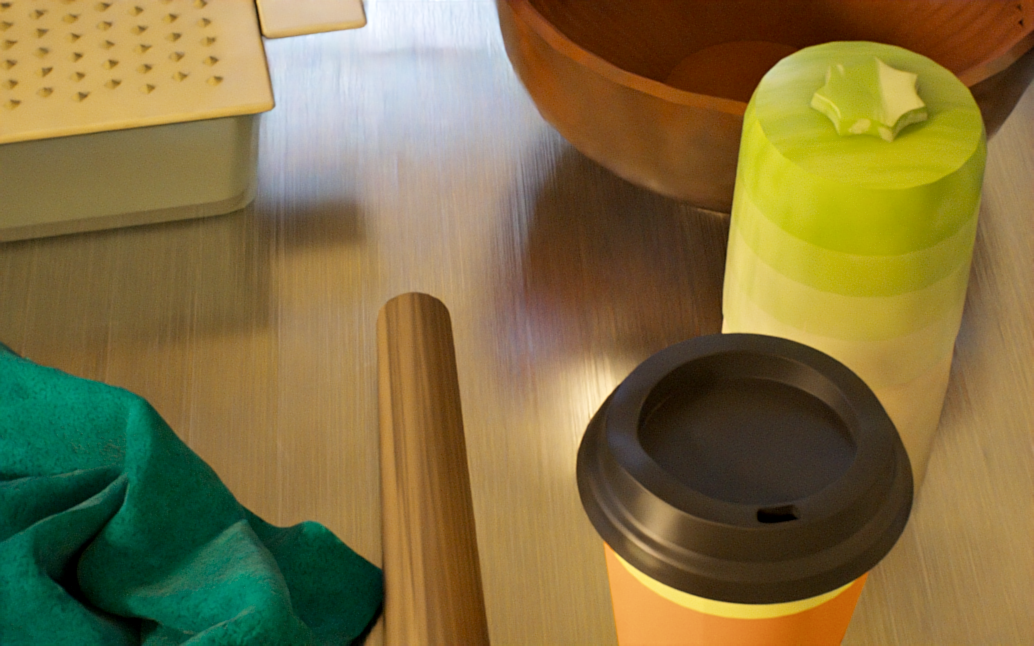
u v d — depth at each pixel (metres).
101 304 0.801
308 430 0.763
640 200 0.838
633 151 0.772
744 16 0.883
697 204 0.787
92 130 0.784
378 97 0.874
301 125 0.863
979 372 0.783
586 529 0.737
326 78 0.881
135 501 0.695
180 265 0.814
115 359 0.784
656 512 0.591
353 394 0.774
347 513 0.740
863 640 0.709
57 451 0.730
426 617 0.677
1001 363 0.786
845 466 0.609
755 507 0.587
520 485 0.748
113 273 0.811
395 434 0.732
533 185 0.843
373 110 0.869
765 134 0.656
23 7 0.825
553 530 0.736
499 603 0.717
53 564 0.691
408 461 0.721
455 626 0.676
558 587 0.721
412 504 0.709
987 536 0.736
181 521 0.707
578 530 0.736
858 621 0.714
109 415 0.716
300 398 0.773
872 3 0.876
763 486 0.604
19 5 0.826
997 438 0.764
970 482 0.751
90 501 0.695
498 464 0.754
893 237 0.651
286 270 0.813
